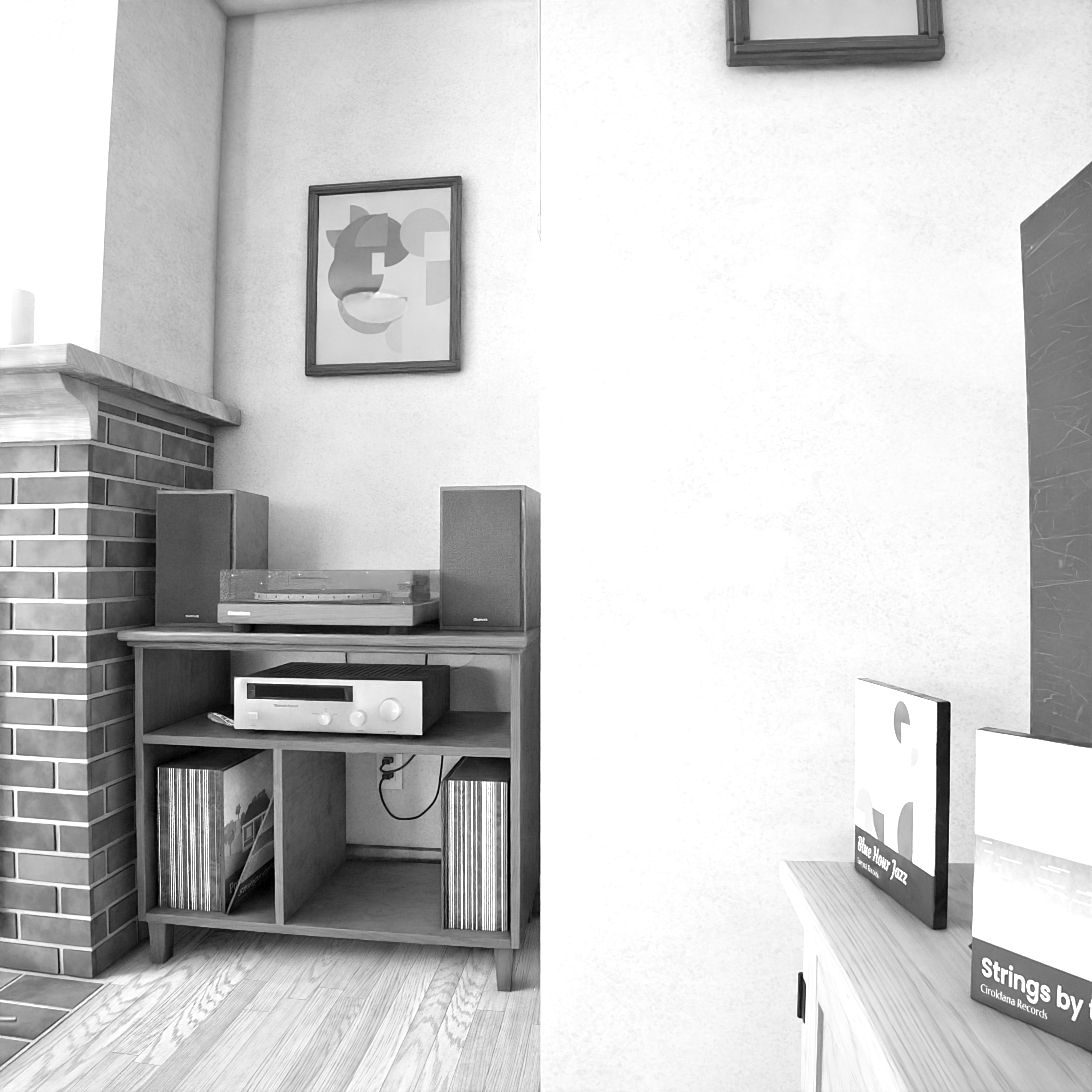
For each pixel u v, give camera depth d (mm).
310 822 1738
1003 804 496
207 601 1697
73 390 1495
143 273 1753
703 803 915
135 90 1699
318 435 2038
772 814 906
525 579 1623
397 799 1996
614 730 928
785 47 891
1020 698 878
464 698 1982
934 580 891
